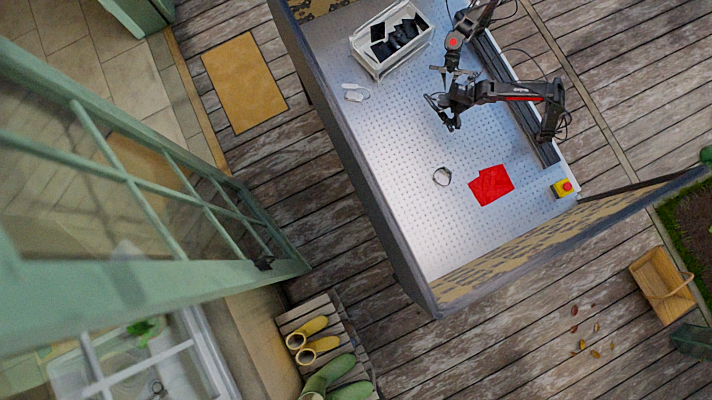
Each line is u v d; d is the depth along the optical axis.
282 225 2.334
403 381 2.192
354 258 2.301
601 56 2.482
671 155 2.375
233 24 2.541
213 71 2.484
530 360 2.199
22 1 2.605
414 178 1.568
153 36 2.538
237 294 1.523
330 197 2.356
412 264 0.893
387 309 2.255
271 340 1.646
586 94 2.441
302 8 1.575
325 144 2.405
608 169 2.405
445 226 1.539
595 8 2.538
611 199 1.246
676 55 2.483
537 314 2.239
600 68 2.470
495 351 2.210
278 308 2.006
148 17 2.392
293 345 1.621
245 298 1.592
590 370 2.184
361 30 1.670
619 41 2.499
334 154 2.395
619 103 2.473
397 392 2.183
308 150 2.401
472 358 2.206
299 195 2.360
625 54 2.485
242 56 2.497
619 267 2.273
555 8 2.539
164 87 2.482
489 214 1.544
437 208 1.550
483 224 1.538
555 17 2.531
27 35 2.560
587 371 2.183
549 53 2.487
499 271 1.048
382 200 0.920
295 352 1.783
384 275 2.284
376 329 2.239
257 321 1.595
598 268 2.274
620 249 2.289
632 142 2.391
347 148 1.020
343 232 2.324
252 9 2.557
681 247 2.257
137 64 2.508
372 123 1.604
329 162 2.388
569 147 2.388
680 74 2.460
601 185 2.350
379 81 1.624
